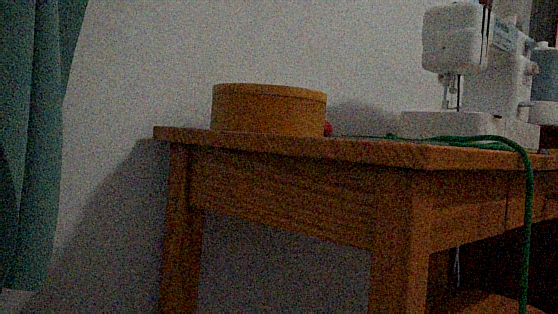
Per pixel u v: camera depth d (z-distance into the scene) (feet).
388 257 1.587
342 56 3.714
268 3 3.080
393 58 4.279
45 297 2.180
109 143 2.347
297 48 3.319
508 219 2.310
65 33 2.144
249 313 3.155
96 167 2.308
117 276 2.432
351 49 3.795
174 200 2.414
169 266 2.420
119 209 2.412
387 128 4.295
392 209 1.582
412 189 1.538
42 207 1.944
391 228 1.583
